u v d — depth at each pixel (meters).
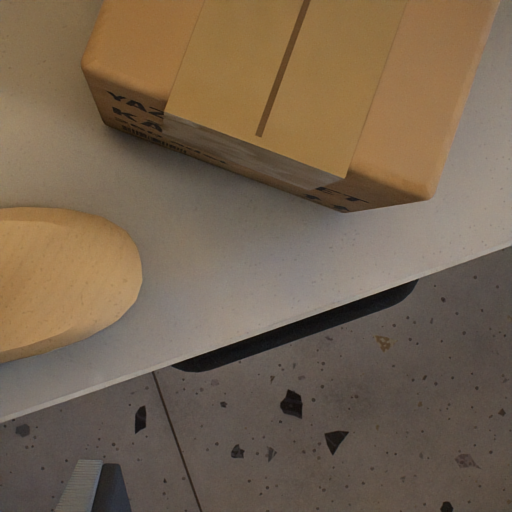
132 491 1.274
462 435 1.313
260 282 0.382
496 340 1.316
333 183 0.295
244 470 1.287
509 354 1.318
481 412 1.315
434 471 1.310
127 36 0.257
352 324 1.298
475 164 0.389
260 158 0.284
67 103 0.374
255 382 1.287
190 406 1.280
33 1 0.373
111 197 0.376
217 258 0.380
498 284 1.316
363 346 1.300
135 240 0.377
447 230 0.388
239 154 0.293
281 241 0.382
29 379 0.374
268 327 0.383
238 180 0.381
